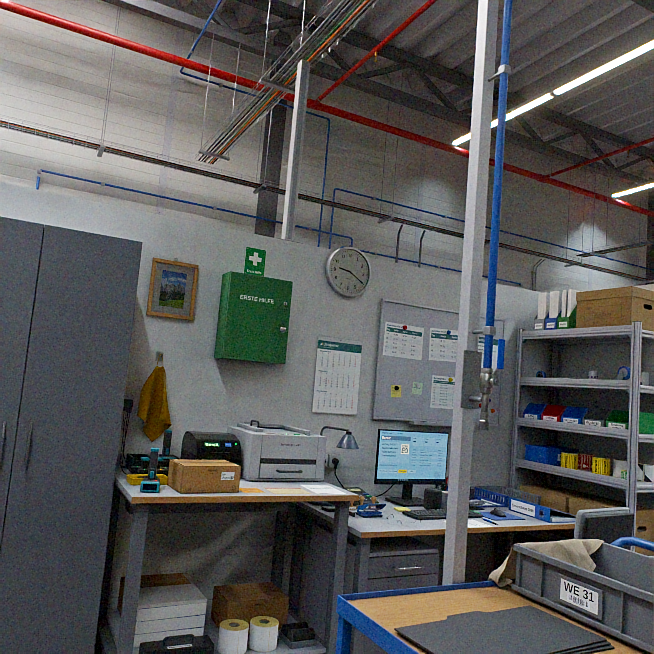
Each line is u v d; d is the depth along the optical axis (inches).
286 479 114.53
